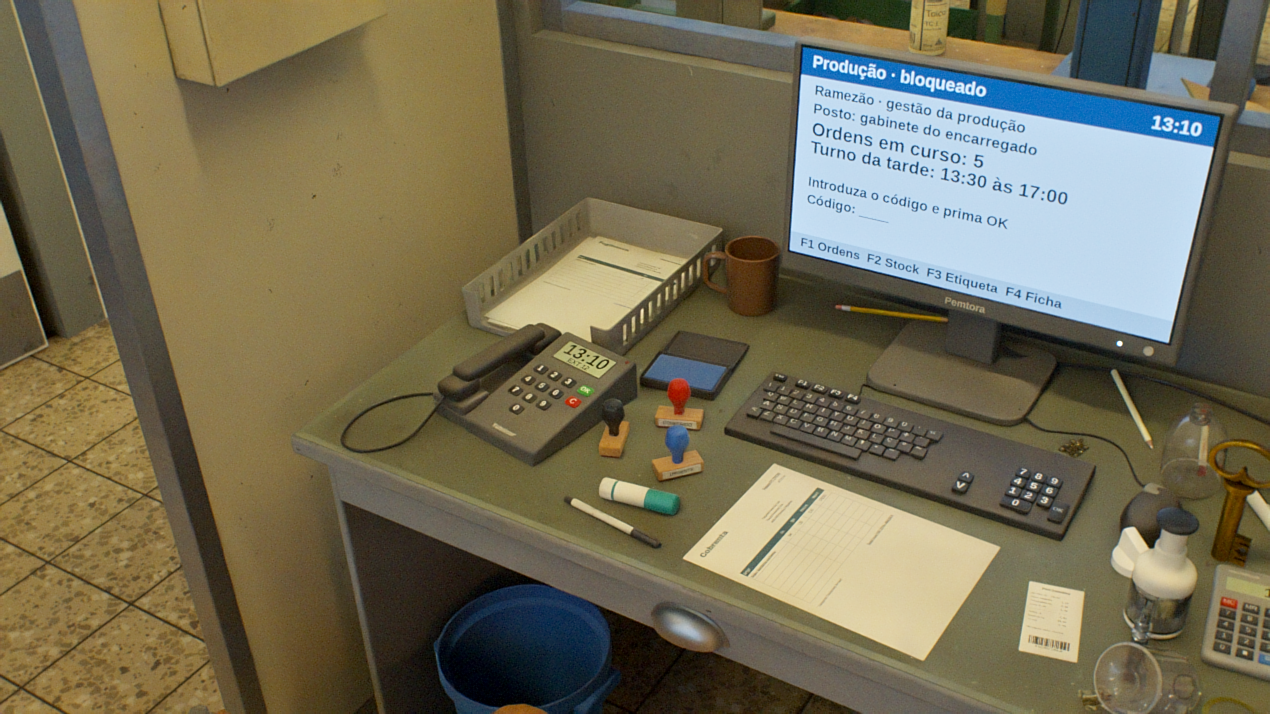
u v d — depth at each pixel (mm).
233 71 1559
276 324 1847
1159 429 1681
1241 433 1668
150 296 1637
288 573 2013
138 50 1531
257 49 1582
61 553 2693
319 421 1753
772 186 2022
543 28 2150
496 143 2180
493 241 2247
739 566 1486
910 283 1749
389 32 1888
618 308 1963
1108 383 1771
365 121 1894
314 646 2117
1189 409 1716
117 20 1496
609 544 1526
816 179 1756
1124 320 1613
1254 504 1531
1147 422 1694
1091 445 1657
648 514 1569
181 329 1699
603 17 2078
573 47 2092
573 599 2118
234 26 1543
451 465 1662
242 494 1879
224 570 1883
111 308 1633
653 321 1919
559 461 1663
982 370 1785
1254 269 1693
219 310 1748
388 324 2062
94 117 1499
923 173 1671
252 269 1779
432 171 2055
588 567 1530
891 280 1762
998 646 1371
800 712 2278
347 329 1981
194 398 1751
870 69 1649
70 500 2840
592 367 1747
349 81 1844
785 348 1870
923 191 1681
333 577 2112
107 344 3382
